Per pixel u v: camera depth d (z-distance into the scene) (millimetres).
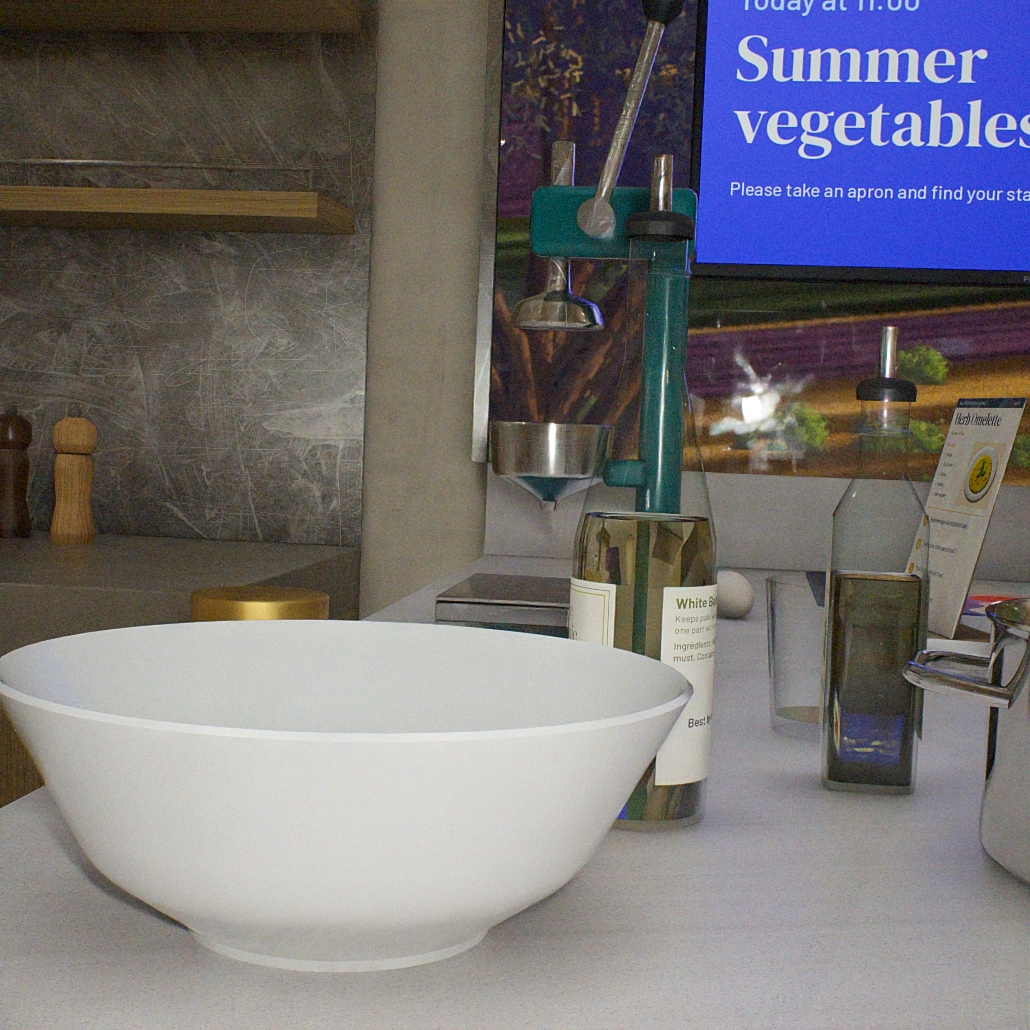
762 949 581
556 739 491
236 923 515
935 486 1490
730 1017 514
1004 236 1742
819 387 2044
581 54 2063
